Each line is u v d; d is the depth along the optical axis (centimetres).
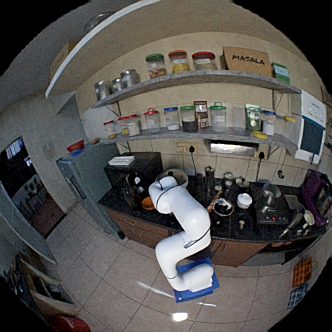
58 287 62.5
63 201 196.7
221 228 59.9
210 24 20.0
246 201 62.5
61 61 39.0
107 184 119.9
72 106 182.2
